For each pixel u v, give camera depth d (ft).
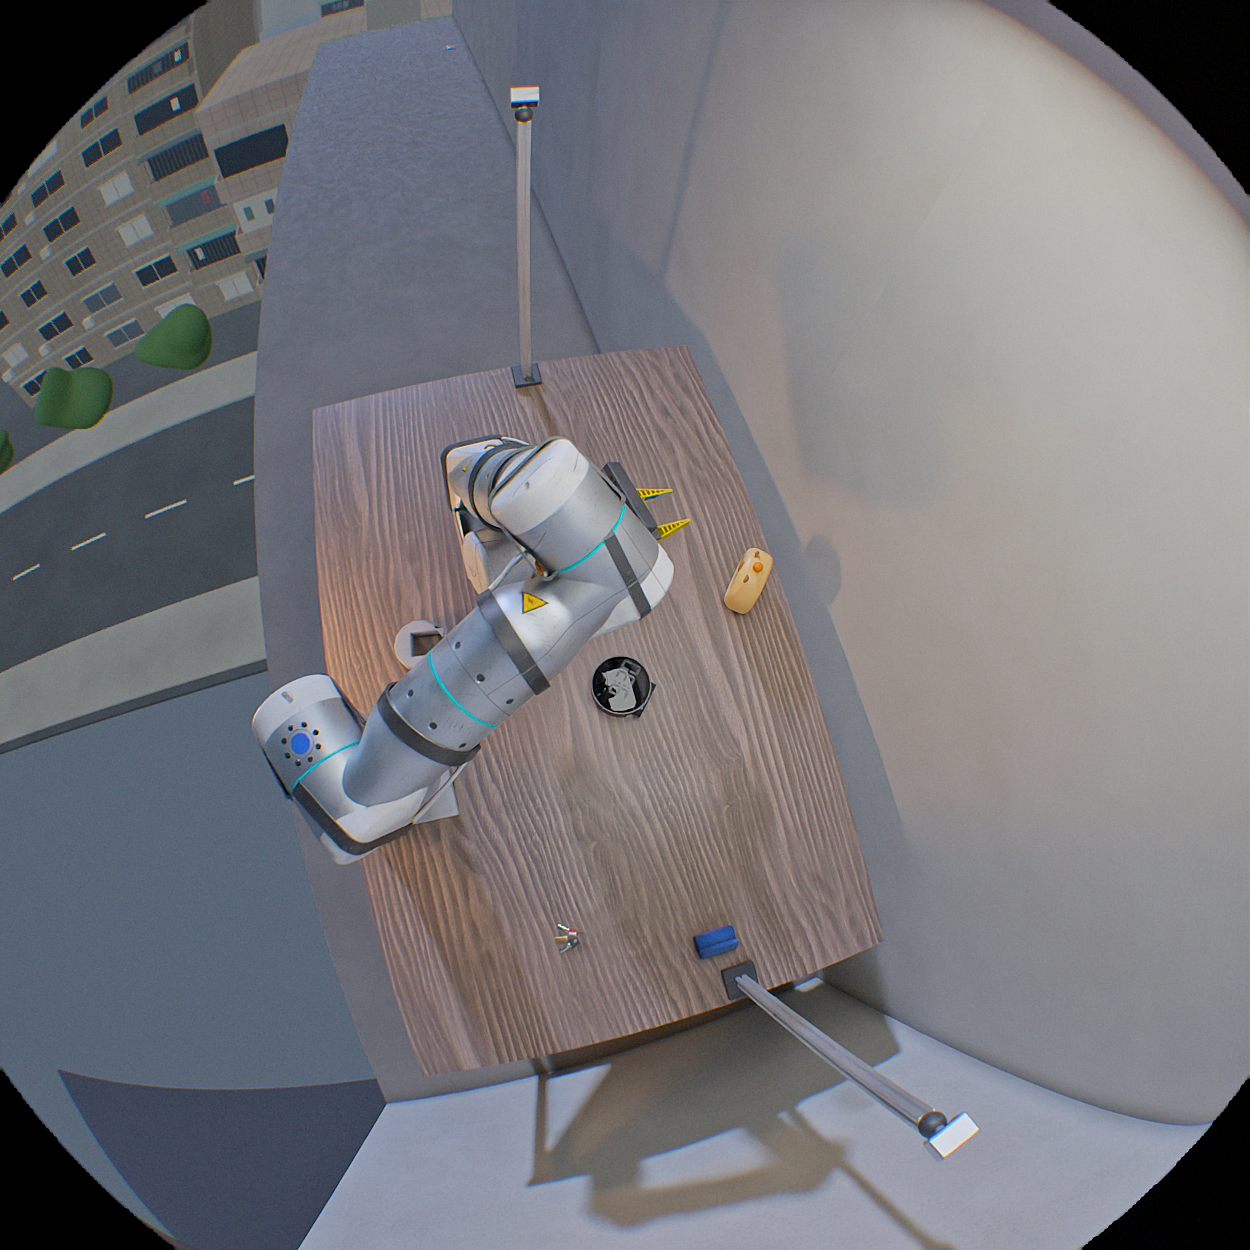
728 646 3.729
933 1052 3.292
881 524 3.112
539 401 4.105
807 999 5.156
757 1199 2.371
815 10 1.780
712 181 3.499
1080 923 2.086
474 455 2.617
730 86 2.780
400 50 10.967
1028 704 2.321
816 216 2.676
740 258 3.575
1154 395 1.338
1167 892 1.579
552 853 3.249
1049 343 1.692
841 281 2.720
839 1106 3.109
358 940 5.241
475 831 3.232
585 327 7.759
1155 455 1.415
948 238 1.934
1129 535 1.618
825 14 1.747
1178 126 0.584
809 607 4.184
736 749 3.546
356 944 5.225
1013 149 1.394
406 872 3.111
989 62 1.200
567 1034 2.941
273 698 1.940
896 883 3.766
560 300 7.879
